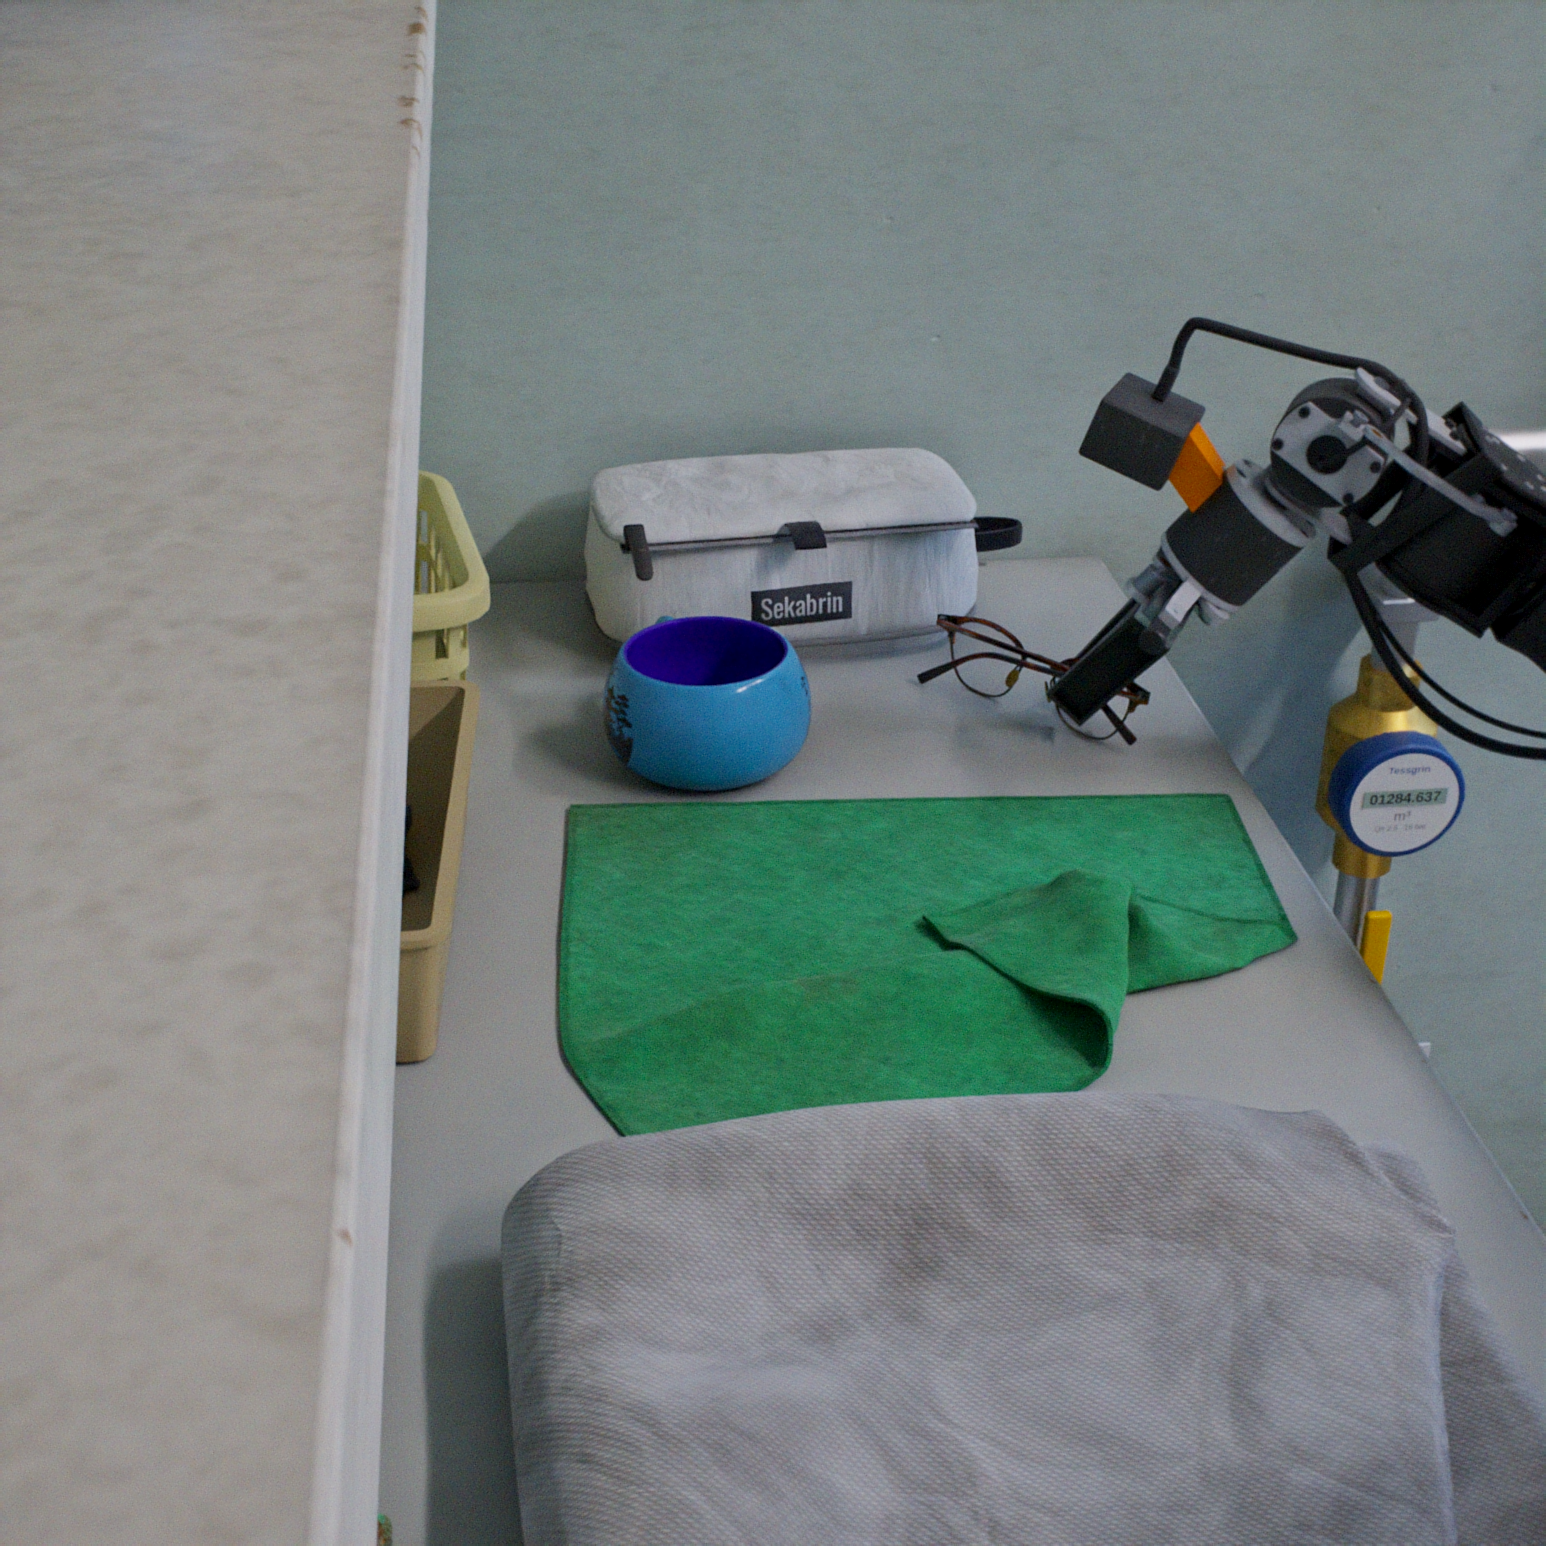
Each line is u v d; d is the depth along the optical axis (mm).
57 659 179
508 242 1292
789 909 1046
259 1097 128
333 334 255
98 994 137
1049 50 1278
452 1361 784
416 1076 932
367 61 397
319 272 278
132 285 272
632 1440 676
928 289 1337
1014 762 1180
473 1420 759
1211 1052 950
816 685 1261
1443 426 1098
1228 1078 933
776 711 1127
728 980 993
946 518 1261
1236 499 1108
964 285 1338
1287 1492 708
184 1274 115
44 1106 127
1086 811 1128
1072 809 1130
